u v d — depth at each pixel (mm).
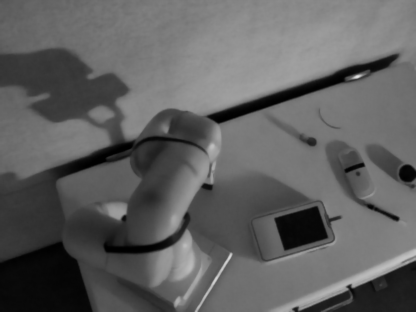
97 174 1328
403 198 1320
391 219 1299
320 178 1336
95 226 785
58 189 1316
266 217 1268
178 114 932
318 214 1274
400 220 1287
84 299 1800
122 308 1207
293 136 1378
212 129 917
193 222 1288
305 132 1383
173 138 854
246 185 1326
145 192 738
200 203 1306
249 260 1256
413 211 1308
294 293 1228
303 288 1233
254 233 1255
